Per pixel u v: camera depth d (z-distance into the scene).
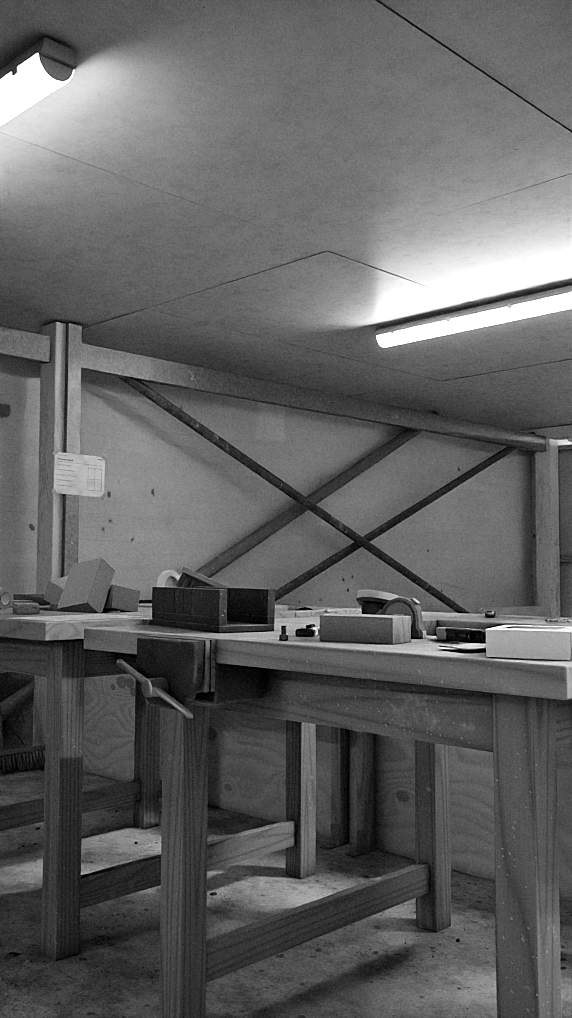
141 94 2.548
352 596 6.905
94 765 4.459
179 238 3.651
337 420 6.870
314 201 3.279
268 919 2.150
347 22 2.212
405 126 2.726
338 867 3.087
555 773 1.433
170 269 4.023
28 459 5.069
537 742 1.400
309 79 2.467
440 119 2.684
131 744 4.267
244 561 6.156
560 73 2.444
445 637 1.644
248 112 2.644
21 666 2.565
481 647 1.424
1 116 2.467
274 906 2.729
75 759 2.407
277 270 4.030
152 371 5.300
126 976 2.261
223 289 4.304
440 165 2.988
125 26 2.231
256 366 5.929
